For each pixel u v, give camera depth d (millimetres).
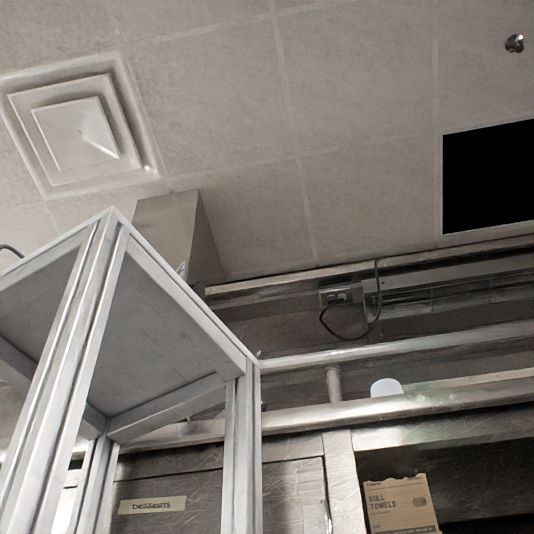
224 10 2261
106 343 936
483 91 2481
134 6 2248
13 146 2613
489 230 2940
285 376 1910
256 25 2298
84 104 2457
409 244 2990
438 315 2137
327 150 2645
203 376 990
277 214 2868
